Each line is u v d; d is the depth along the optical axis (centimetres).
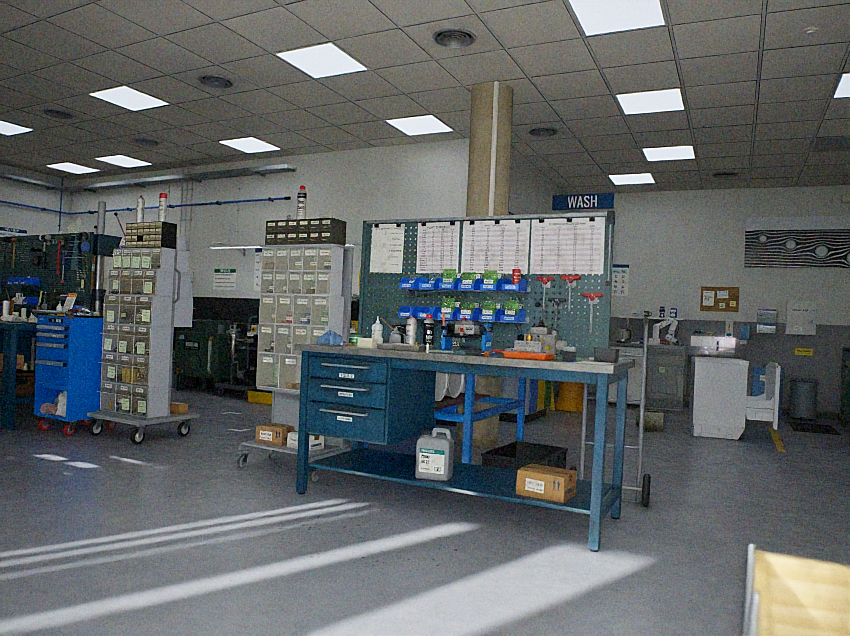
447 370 333.6
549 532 324.4
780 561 125.3
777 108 567.3
